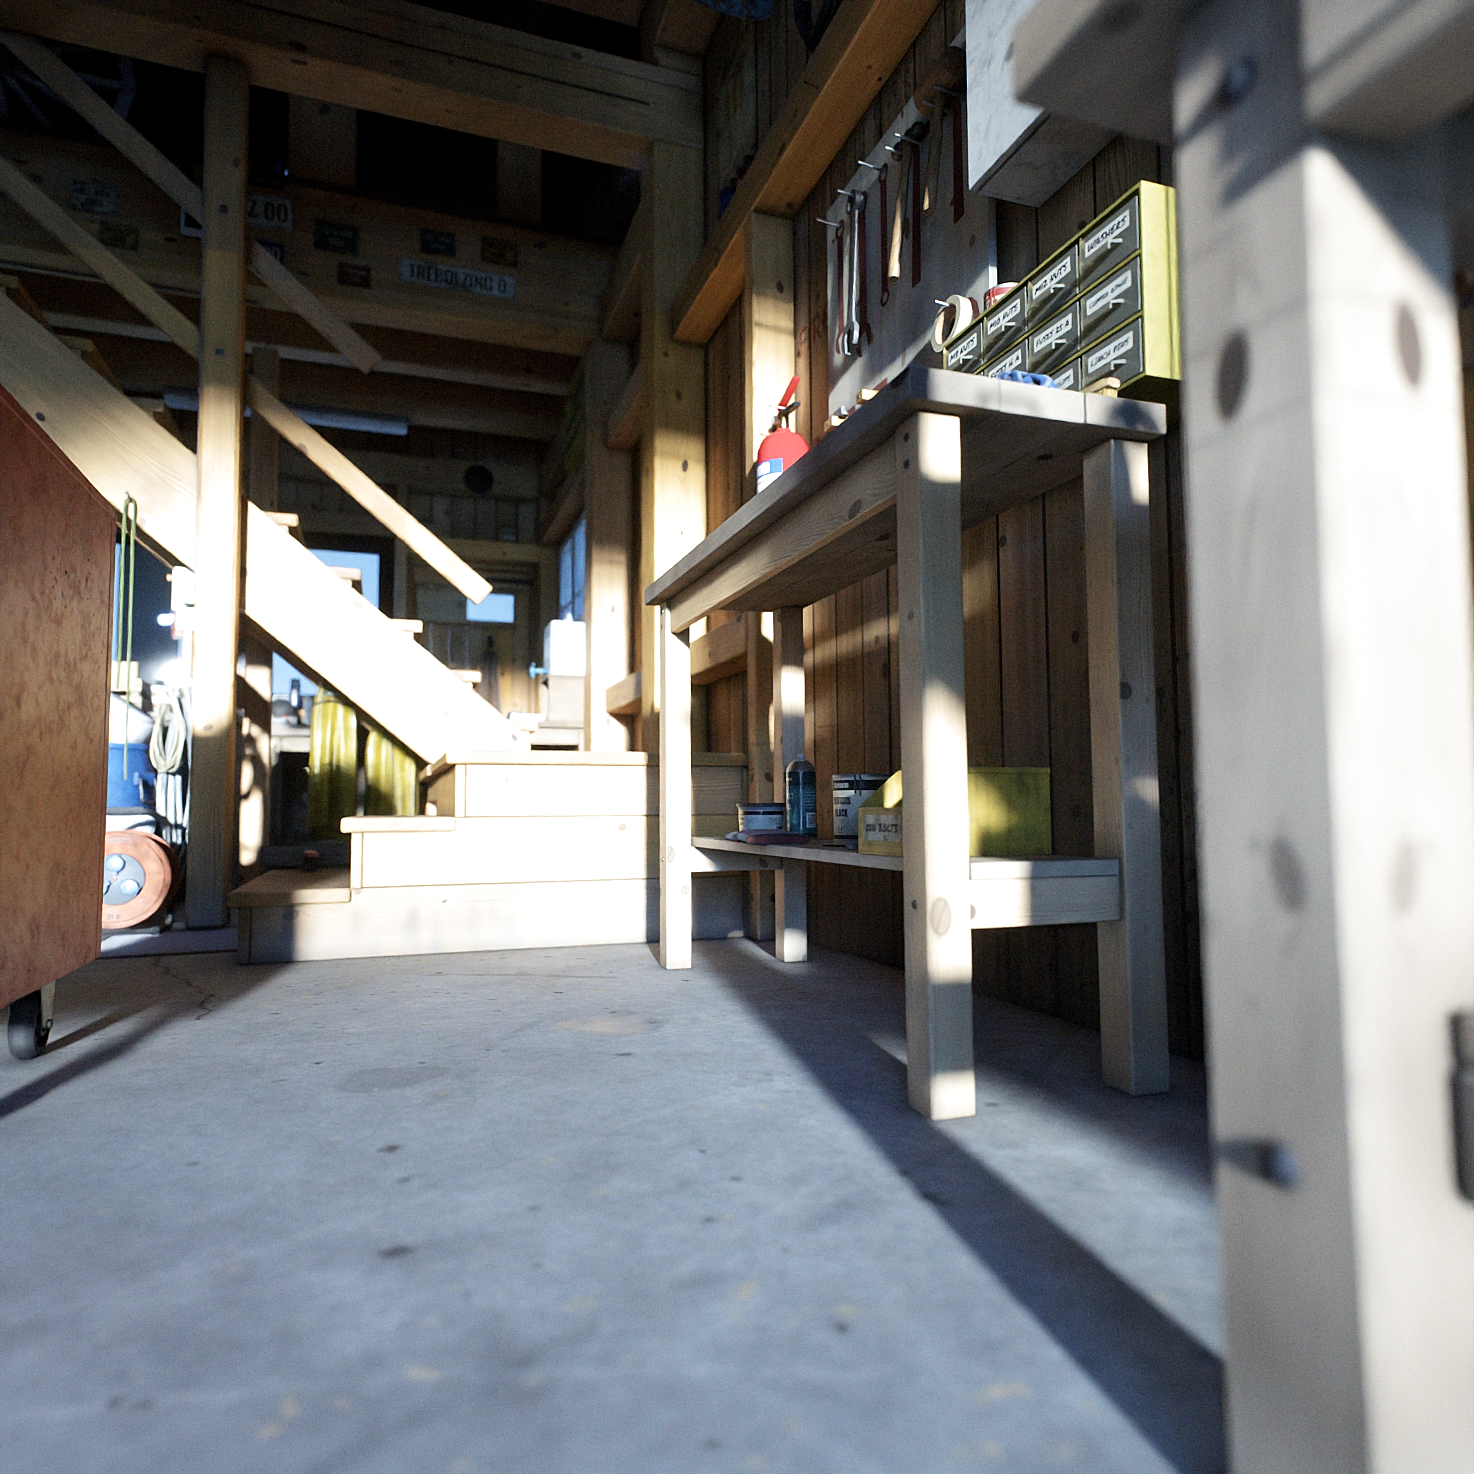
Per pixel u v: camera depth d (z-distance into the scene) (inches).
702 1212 35.69
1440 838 18.55
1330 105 18.06
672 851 89.67
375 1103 49.25
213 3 126.70
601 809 106.50
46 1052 60.62
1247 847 19.83
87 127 241.36
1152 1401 24.42
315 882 105.57
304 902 95.49
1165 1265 31.52
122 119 129.95
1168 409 56.52
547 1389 25.00
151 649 255.56
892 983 81.38
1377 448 18.69
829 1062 56.38
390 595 256.55
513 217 184.44
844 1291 29.86
